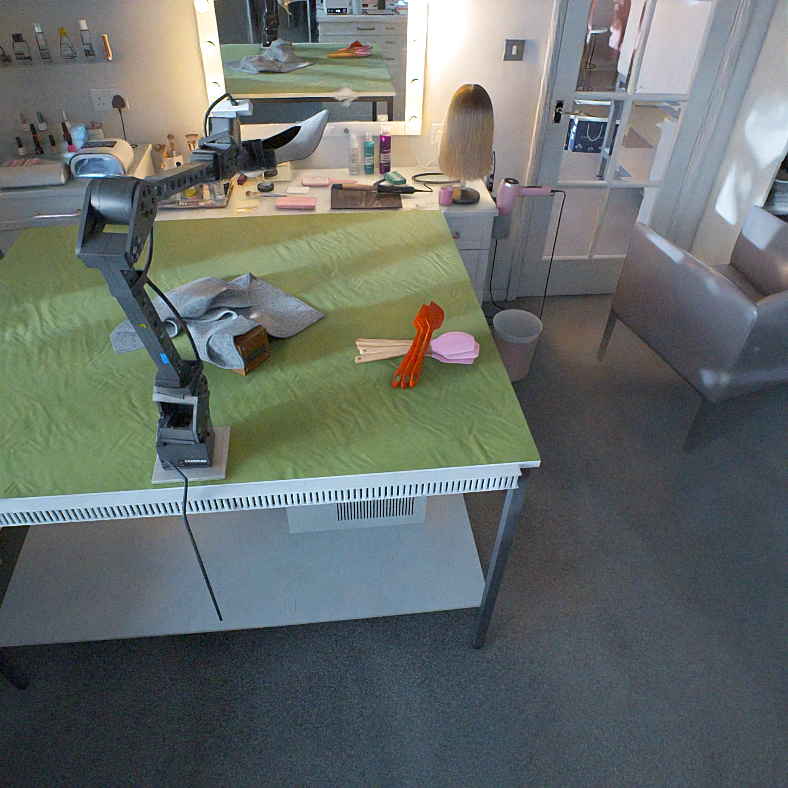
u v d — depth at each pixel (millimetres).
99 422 1317
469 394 1413
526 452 1280
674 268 2324
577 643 1883
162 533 1887
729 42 2537
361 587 1767
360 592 1755
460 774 1599
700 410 2377
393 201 2472
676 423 2635
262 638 1875
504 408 1380
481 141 2286
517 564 2095
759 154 2643
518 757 1633
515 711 1726
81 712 1686
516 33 2445
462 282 1777
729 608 1976
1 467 1213
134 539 1867
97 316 1614
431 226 2038
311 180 2574
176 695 1735
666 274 2371
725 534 2200
